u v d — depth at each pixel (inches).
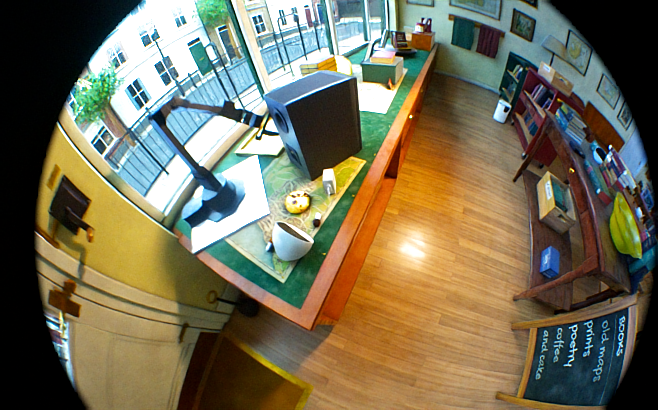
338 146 24.56
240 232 24.15
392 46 54.40
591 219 14.80
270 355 38.40
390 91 37.09
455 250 44.56
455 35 62.84
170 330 25.79
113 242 13.68
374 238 48.41
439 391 30.96
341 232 22.60
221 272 22.02
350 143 25.52
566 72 32.00
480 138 62.16
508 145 59.98
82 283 8.12
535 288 28.59
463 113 70.79
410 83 39.19
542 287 26.27
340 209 23.86
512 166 54.74
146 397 16.47
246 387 34.65
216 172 30.94
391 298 41.76
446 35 67.64
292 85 18.33
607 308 9.22
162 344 23.74
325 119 20.00
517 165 54.84
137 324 18.23
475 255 43.26
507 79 62.63
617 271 8.26
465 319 37.21
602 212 12.74
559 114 22.65
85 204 7.78
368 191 24.70
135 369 16.05
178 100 12.33
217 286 37.51
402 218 49.95
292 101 15.97
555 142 25.90
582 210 17.50
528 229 43.77
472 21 48.68
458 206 49.74
